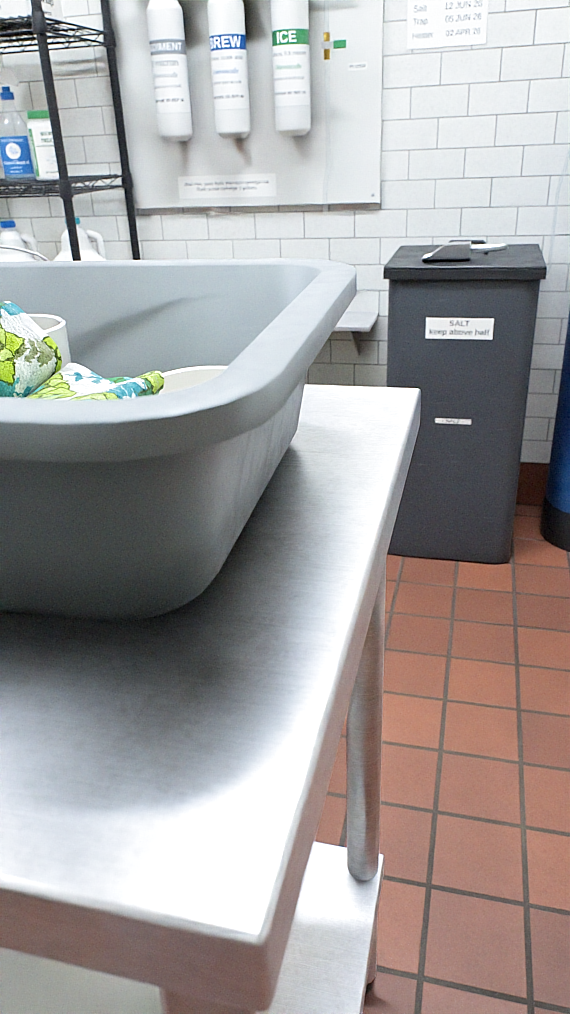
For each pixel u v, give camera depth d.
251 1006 0.244
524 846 1.268
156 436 0.275
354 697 0.817
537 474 2.350
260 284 0.593
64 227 2.376
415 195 2.079
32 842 0.263
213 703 0.324
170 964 0.244
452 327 1.824
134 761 0.295
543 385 2.223
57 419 0.272
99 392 0.450
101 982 0.832
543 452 2.314
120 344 0.633
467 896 1.190
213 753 0.297
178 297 0.611
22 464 0.318
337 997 0.819
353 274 0.525
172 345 0.623
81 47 2.088
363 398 0.686
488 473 1.969
